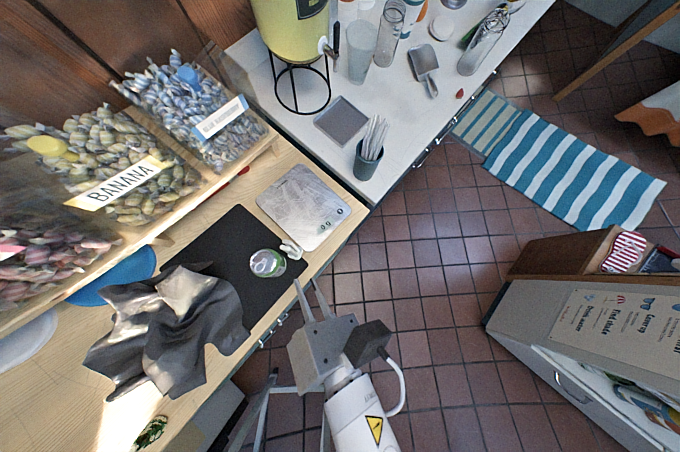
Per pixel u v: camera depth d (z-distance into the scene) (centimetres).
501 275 160.7
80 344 52.8
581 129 198.1
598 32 222.6
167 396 51.6
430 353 143.2
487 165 181.4
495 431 137.5
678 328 86.1
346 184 69.5
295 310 140.9
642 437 111.3
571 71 211.7
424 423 134.1
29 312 45.1
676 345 83.8
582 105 204.0
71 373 51.7
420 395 137.0
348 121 71.0
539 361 120.3
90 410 50.6
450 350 144.8
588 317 104.3
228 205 62.8
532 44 215.9
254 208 63.3
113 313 54.4
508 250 166.0
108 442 49.7
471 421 137.1
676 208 185.6
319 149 67.9
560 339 105.8
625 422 110.5
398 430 131.9
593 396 111.3
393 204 166.1
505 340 129.8
